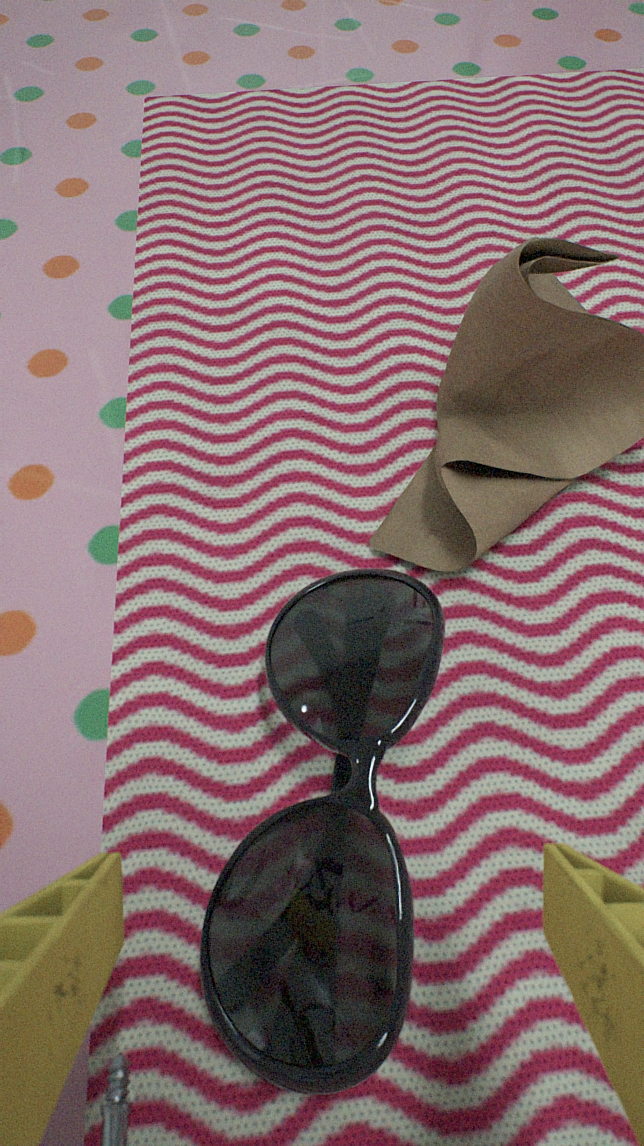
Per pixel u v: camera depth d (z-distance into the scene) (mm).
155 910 204
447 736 229
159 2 492
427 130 408
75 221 368
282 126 411
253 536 268
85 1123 179
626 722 231
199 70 445
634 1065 98
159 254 353
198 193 378
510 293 231
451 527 263
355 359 315
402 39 465
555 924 133
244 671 241
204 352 318
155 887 207
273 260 350
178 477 282
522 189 379
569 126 410
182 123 413
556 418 280
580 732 230
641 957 98
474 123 412
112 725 231
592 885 126
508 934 201
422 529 262
